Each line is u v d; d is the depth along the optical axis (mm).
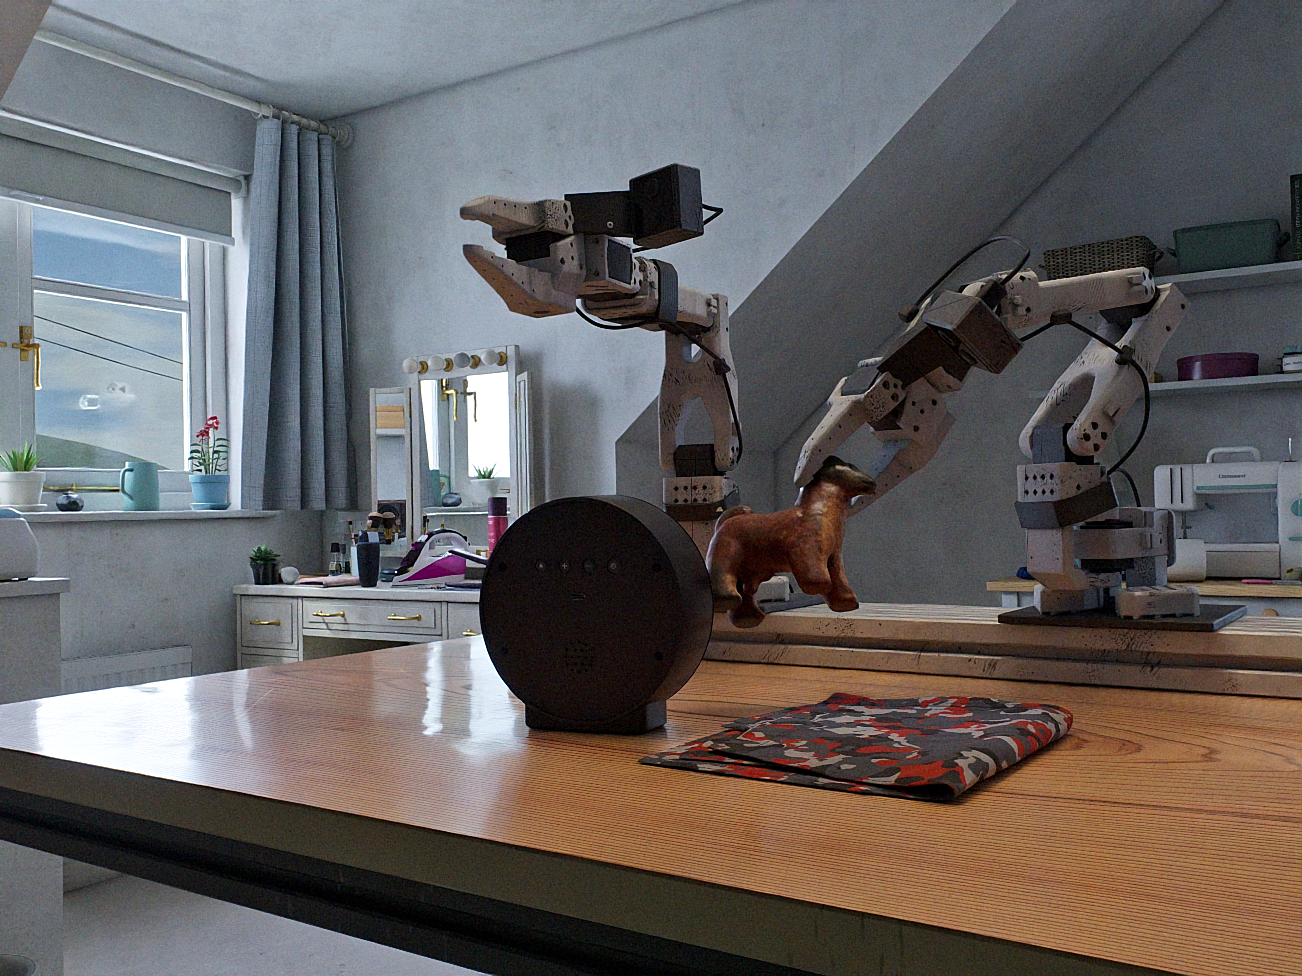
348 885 510
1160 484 2994
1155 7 3024
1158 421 3329
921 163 2948
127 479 3258
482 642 1128
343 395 3612
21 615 2032
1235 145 3225
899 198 3029
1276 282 3144
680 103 3074
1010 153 3206
